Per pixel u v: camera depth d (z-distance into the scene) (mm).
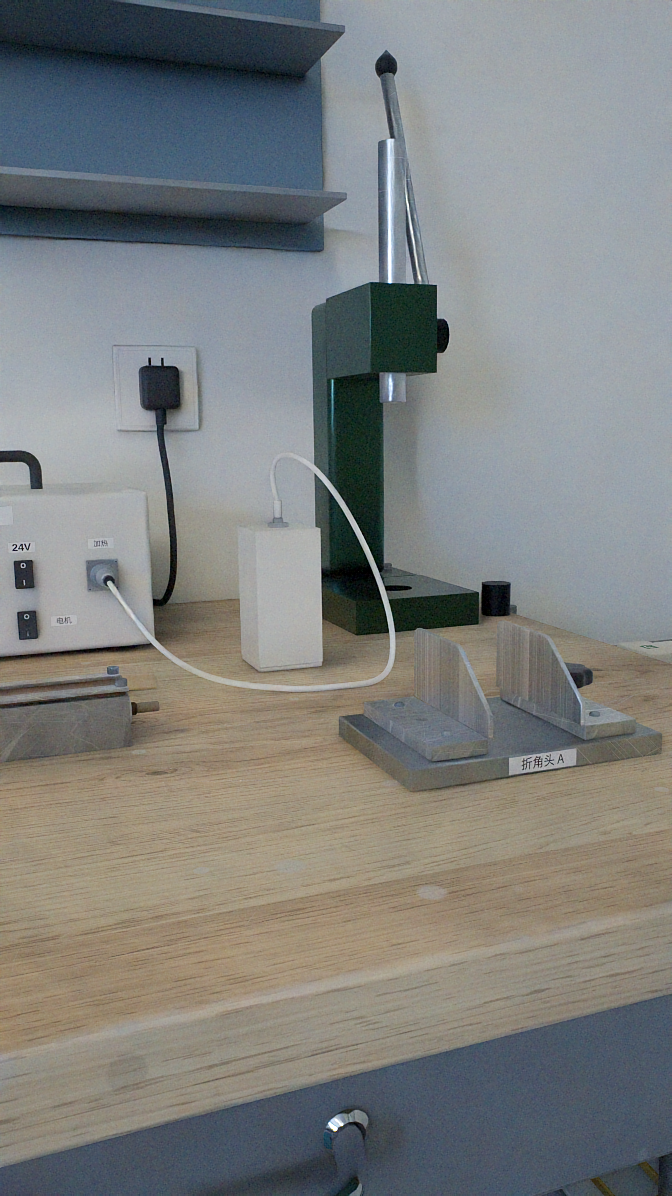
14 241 932
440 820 450
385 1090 403
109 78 929
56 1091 294
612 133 1137
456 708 533
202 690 683
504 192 1101
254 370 1032
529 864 403
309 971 326
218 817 457
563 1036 431
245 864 407
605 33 1114
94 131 931
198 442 1023
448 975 337
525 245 1120
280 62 951
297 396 1053
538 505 1178
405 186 862
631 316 1183
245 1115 381
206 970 328
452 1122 417
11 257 934
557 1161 441
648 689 668
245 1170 385
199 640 847
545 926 353
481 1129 423
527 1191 437
